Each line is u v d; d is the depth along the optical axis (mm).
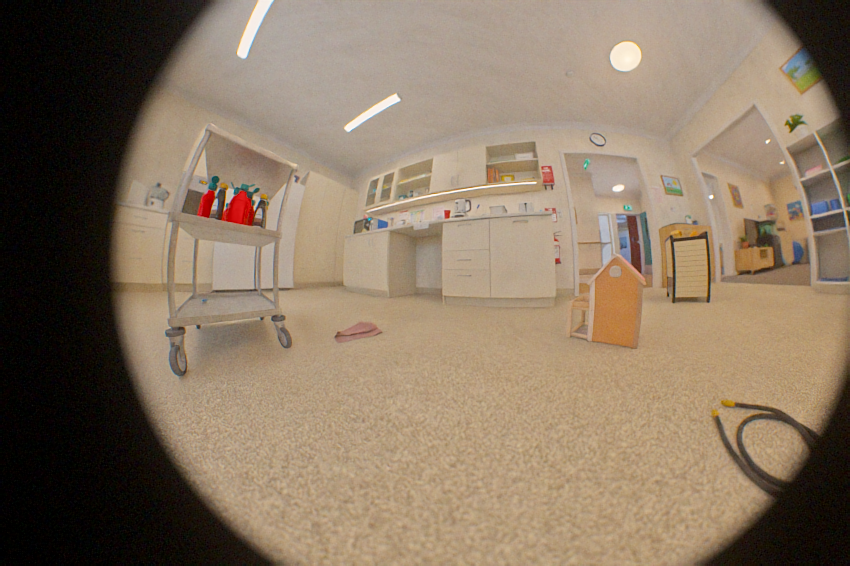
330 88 887
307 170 1883
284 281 1320
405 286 2121
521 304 1497
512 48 911
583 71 1045
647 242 3832
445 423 259
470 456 173
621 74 897
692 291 769
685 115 932
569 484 92
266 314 286
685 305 742
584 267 3328
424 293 2309
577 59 908
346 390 283
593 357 506
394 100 1425
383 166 2806
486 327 974
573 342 670
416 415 270
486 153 1992
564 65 1031
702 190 1152
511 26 652
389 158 2723
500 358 593
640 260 4400
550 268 1407
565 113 1801
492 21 604
